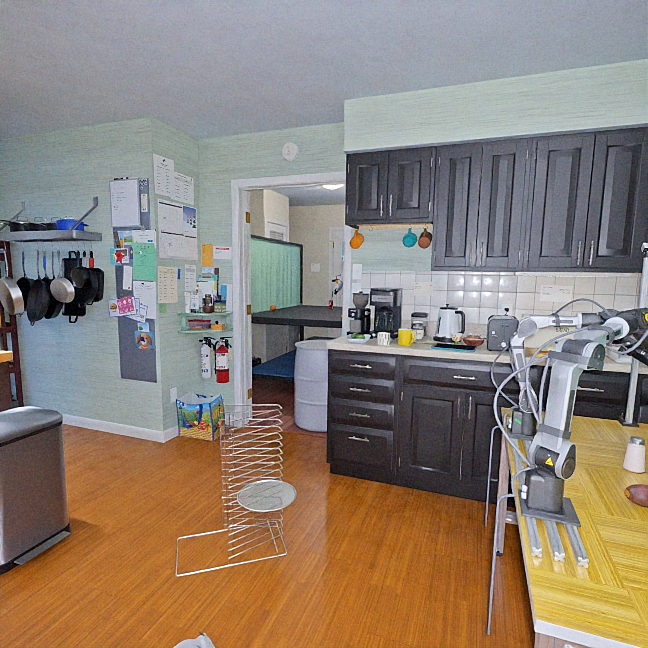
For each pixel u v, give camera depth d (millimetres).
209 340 3647
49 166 3352
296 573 1860
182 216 3321
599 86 2170
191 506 2381
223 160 3391
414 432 2477
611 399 2096
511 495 1092
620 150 2202
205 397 3398
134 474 2748
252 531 2158
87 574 1835
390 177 2627
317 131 3089
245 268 3522
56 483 2034
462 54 2073
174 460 2961
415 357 2435
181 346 3415
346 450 2639
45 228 3293
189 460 2965
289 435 3452
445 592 1761
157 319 3157
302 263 6287
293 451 3141
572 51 2031
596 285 2586
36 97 2661
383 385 2502
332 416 2650
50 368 3635
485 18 1781
